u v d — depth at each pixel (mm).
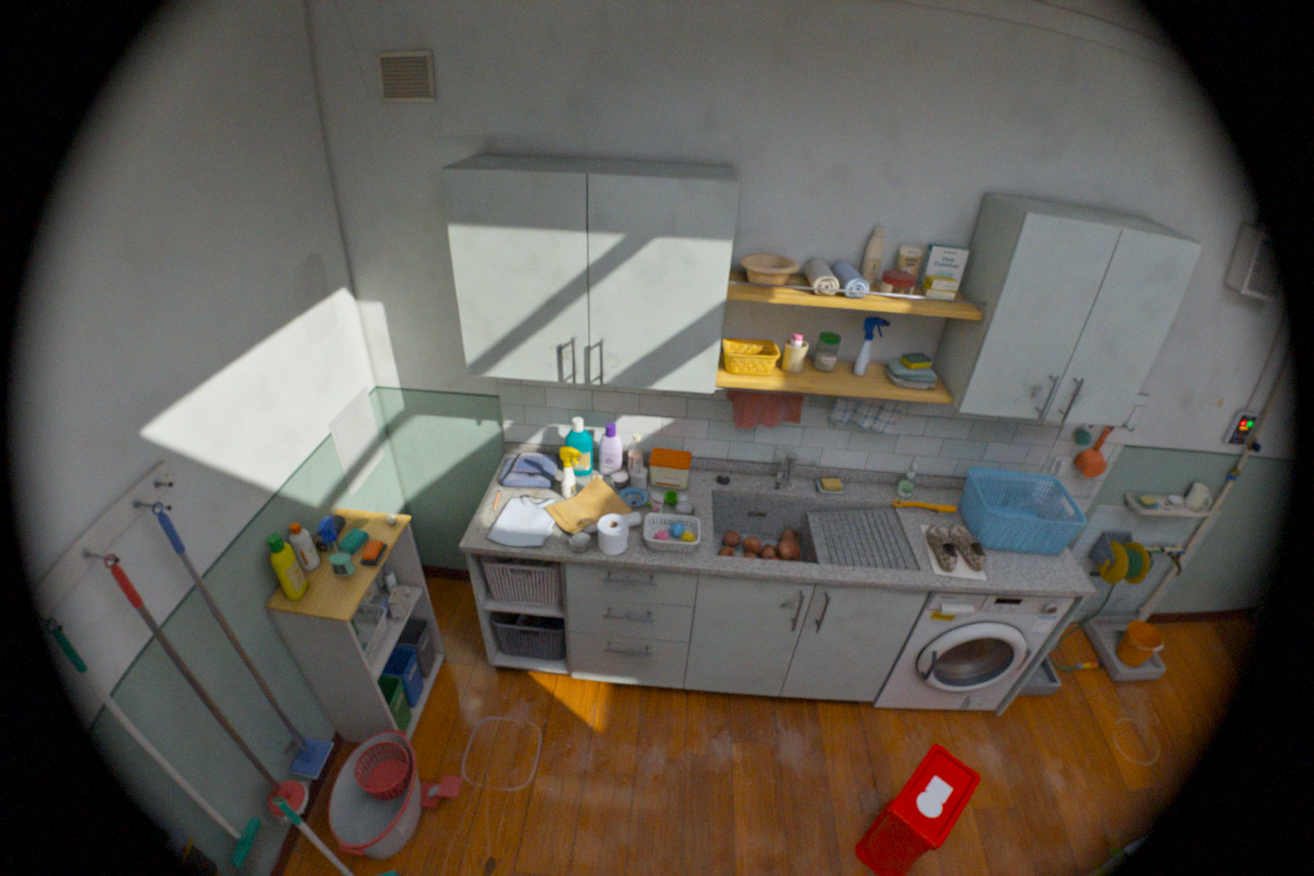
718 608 2133
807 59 1639
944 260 1874
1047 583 1973
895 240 1914
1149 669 2528
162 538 1318
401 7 1623
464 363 2308
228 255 1483
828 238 1931
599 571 2071
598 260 1728
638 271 1737
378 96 1774
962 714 2451
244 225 1531
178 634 1370
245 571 1648
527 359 1932
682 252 1695
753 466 2451
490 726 2344
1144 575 2386
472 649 2665
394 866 1836
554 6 1608
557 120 1791
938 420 2271
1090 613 2858
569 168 1647
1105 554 2510
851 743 2340
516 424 2439
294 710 1903
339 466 2162
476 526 2120
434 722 2338
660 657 2327
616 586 2109
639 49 1662
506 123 1804
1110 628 2822
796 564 2029
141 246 1184
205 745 1447
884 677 2306
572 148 1835
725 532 2490
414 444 2557
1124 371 1776
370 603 2221
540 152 1848
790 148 1785
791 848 1974
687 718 2426
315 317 1931
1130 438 2254
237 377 1572
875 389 1982
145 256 1200
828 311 2073
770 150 1794
